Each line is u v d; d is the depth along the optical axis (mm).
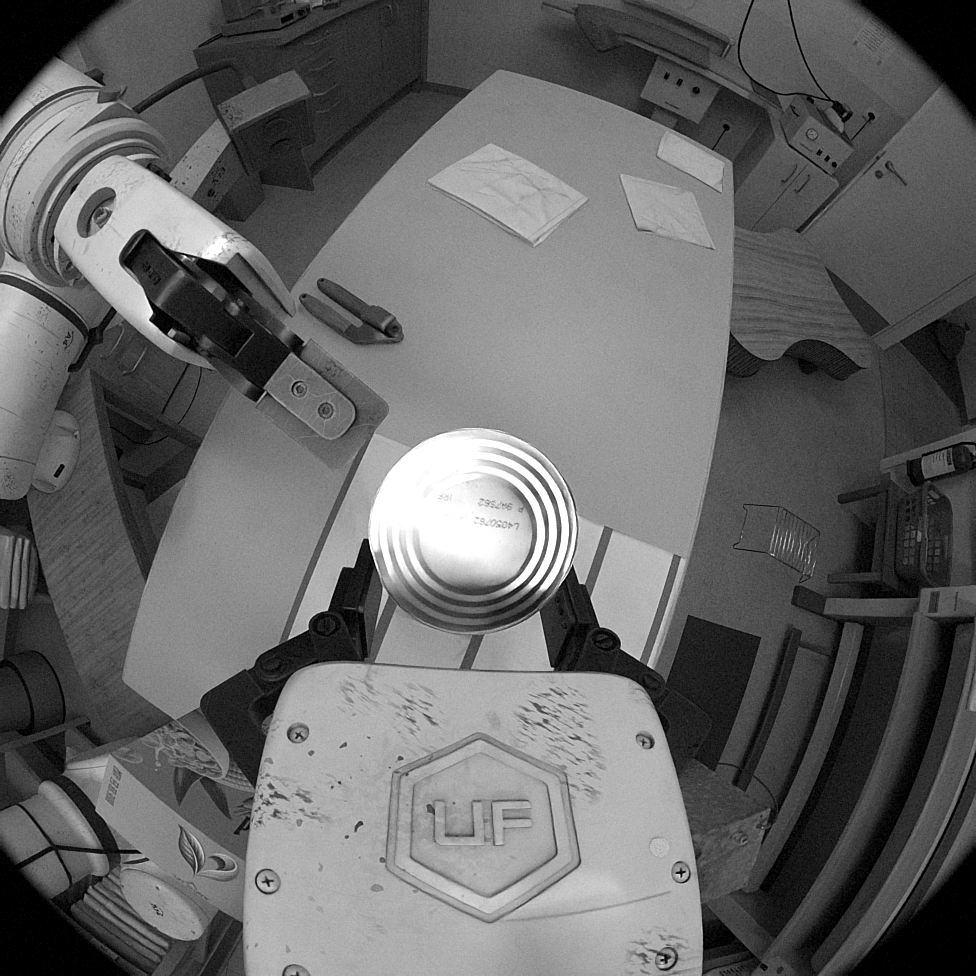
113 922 333
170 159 126
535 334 602
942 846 365
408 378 565
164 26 569
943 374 2157
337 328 551
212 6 664
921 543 1067
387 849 55
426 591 141
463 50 1628
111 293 90
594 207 685
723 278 688
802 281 1450
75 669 1091
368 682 89
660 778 74
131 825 142
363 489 526
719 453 1610
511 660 501
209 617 465
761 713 1393
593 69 1552
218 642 460
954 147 571
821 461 1689
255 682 101
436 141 688
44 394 168
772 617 1488
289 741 72
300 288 578
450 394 567
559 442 570
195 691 439
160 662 439
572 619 134
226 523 495
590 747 80
